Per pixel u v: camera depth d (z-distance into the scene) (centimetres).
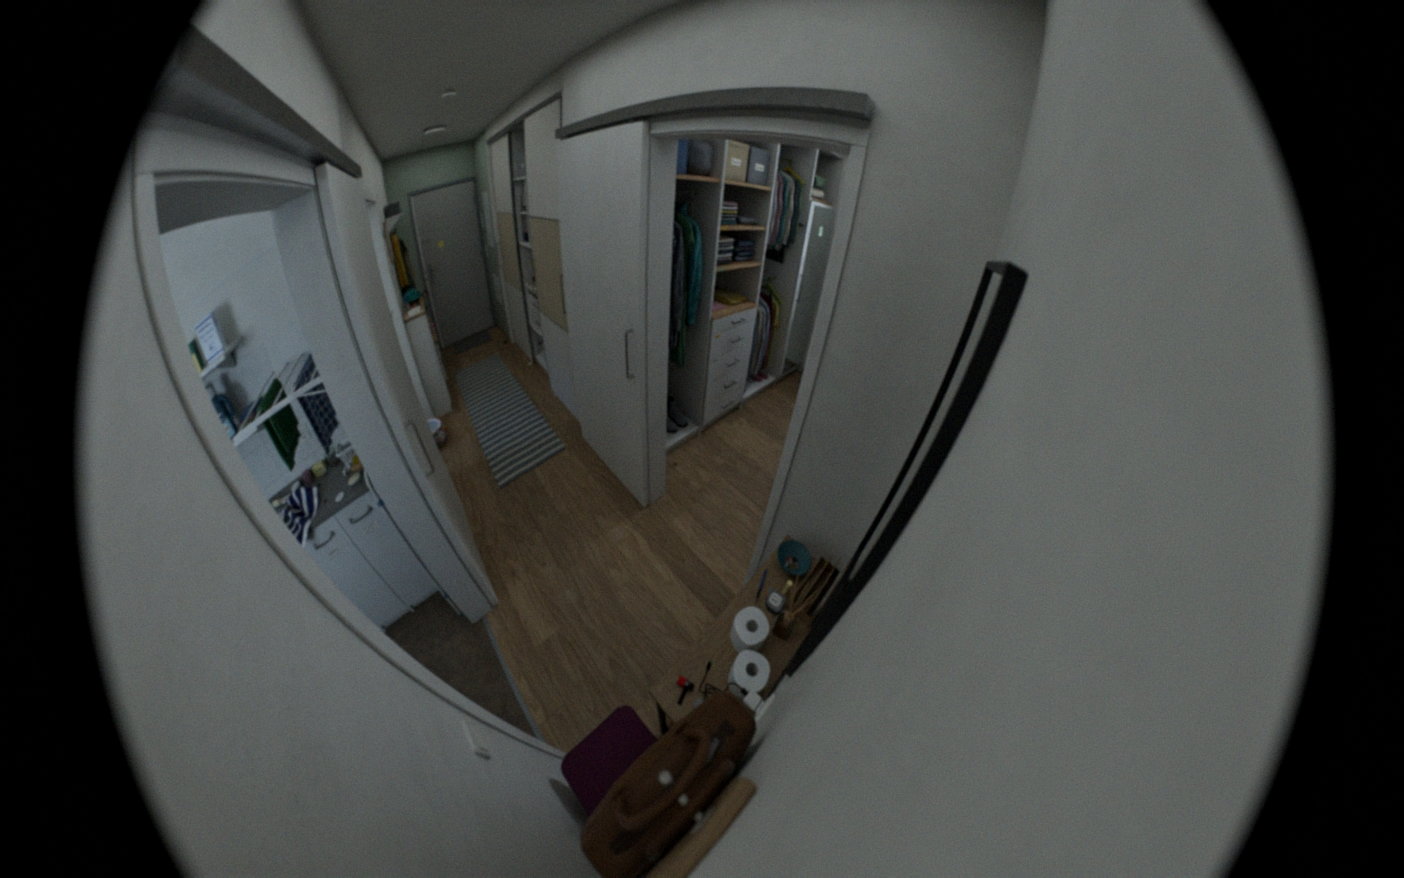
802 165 245.1
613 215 139.3
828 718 18.5
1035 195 19.9
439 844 20.0
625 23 86.0
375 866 9.7
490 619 163.1
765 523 151.8
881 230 71.5
